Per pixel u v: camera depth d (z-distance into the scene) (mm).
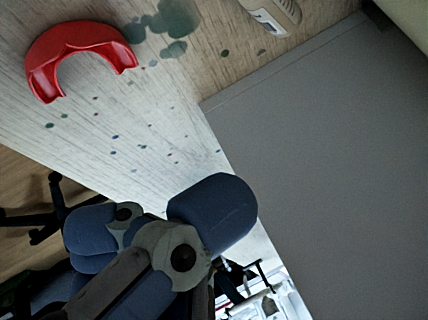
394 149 265
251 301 877
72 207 1936
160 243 80
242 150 299
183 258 82
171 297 81
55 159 308
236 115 311
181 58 274
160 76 280
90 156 324
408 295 233
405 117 271
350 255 250
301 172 279
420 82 276
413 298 232
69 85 252
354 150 273
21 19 203
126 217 114
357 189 263
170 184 426
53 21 211
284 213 273
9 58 218
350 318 238
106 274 80
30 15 203
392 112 275
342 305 242
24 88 239
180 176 420
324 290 248
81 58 239
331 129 284
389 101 278
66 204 2050
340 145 277
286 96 304
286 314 2511
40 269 2587
